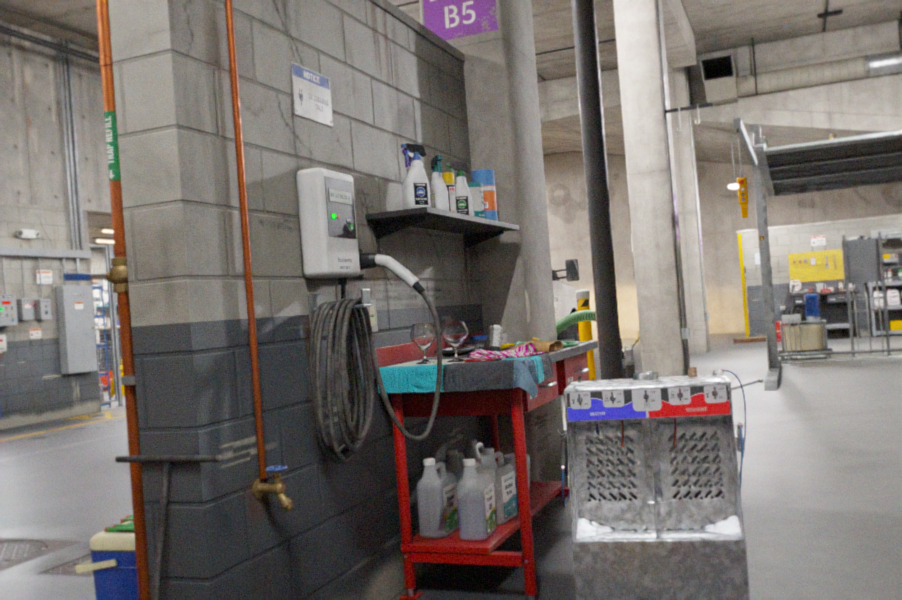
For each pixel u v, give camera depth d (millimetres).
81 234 12120
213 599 2295
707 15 13182
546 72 15757
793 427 6452
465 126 4397
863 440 5725
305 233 2811
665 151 9466
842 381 9138
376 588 3146
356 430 3094
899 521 3776
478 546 3146
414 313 3639
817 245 16270
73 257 11955
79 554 4276
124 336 2433
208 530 2297
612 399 2374
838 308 16153
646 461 2506
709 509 2458
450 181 3677
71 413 11804
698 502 2470
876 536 3583
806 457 5309
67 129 12057
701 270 14751
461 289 4173
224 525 2361
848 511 4001
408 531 3251
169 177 2308
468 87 4430
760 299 16667
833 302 15675
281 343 2687
